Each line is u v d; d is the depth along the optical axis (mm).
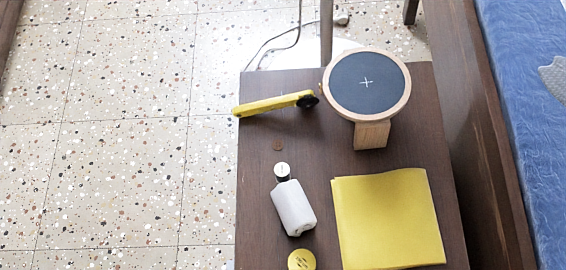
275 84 1082
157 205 1458
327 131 1019
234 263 916
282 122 1038
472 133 1023
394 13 1691
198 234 1407
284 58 1628
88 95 1656
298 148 1008
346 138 1008
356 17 1698
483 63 970
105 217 1456
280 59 1630
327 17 1255
